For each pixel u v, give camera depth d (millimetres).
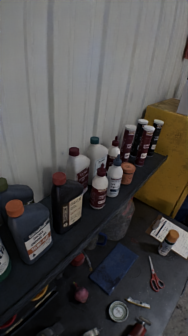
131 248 1055
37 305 674
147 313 752
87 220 628
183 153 1069
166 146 1124
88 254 1000
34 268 467
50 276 444
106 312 751
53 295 772
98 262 964
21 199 464
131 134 838
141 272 930
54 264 484
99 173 589
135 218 1259
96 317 729
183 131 1014
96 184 604
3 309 367
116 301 777
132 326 702
